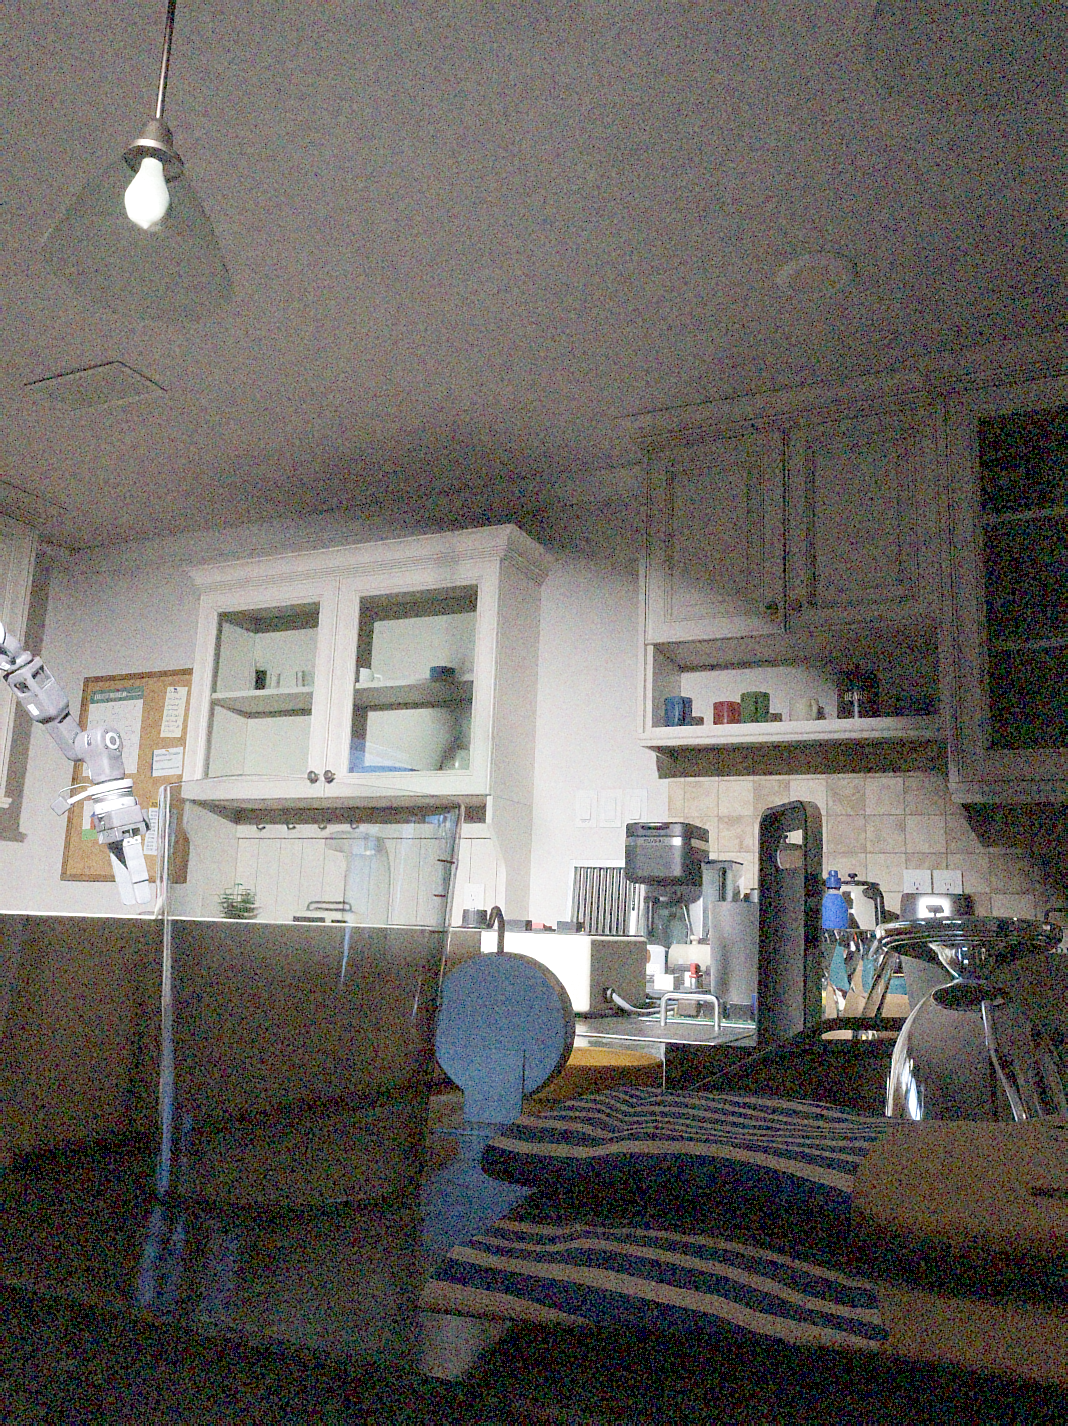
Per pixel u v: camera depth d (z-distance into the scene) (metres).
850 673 2.813
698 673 3.214
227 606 3.685
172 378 2.978
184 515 3.997
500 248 2.351
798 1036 0.583
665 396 2.971
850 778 2.980
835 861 2.955
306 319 2.659
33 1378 0.210
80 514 4.028
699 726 2.910
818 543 2.852
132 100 1.964
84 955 0.358
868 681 2.802
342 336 2.730
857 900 2.616
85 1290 0.227
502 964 0.441
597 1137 0.250
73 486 3.764
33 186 2.209
